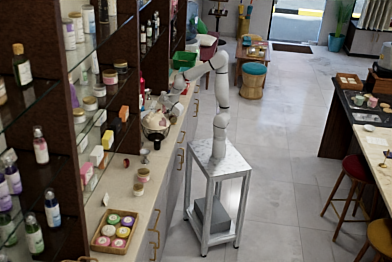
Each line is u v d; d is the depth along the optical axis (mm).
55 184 1491
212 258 2890
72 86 1669
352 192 2907
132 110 2330
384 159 2527
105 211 2033
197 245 2990
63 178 1471
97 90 1813
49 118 1342
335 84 3579
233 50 7057
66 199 1523
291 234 3154
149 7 2913
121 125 2169
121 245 1804
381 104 3237
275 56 6917
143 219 2000
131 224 1932
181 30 3881
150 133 2738
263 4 7395
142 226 1956
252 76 5122
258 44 5970
